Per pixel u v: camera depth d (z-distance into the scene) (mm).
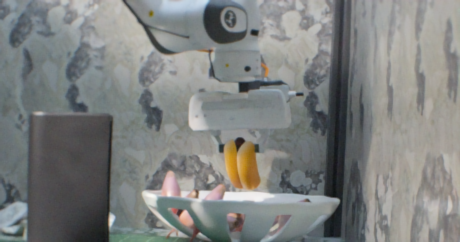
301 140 1440
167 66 1401
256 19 1127
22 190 1408
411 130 819
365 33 1187
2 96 1380
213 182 1437
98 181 891
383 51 1012
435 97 710
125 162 1418
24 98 1385
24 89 1382
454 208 633
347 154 1375
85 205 893
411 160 816
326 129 1441
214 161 1432
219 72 1138
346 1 1373
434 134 712
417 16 793
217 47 1128
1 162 1397
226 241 1098
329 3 1409
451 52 650
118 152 1415
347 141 1381
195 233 1097
